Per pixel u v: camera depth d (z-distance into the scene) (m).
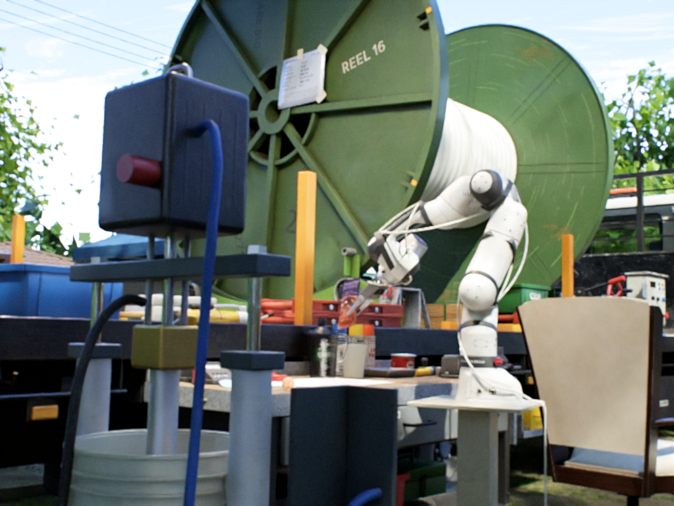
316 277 4.496
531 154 5.976
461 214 2.604
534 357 3.418
